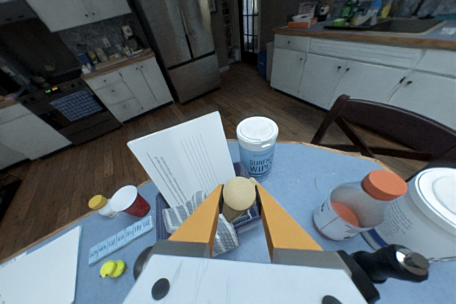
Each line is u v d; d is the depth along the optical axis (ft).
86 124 7.643
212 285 0.171
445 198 0.740
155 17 6.156
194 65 8.065
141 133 8.043
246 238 1.337
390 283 1.016
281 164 1.794
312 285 0.166
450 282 0.976
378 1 4.811
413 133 1.633
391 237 0.972
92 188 5.993
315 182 1.574
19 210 5.860
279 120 6.867
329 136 5.750
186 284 0.173
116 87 7.459
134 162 6.604
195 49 7.628
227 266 0.191
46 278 1.360
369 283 0.871
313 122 6.409
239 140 1.318
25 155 7.185
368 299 0.839
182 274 0.184
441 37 3.333
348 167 1.626
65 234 1.618
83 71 6.627
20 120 6.407
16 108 6.145
